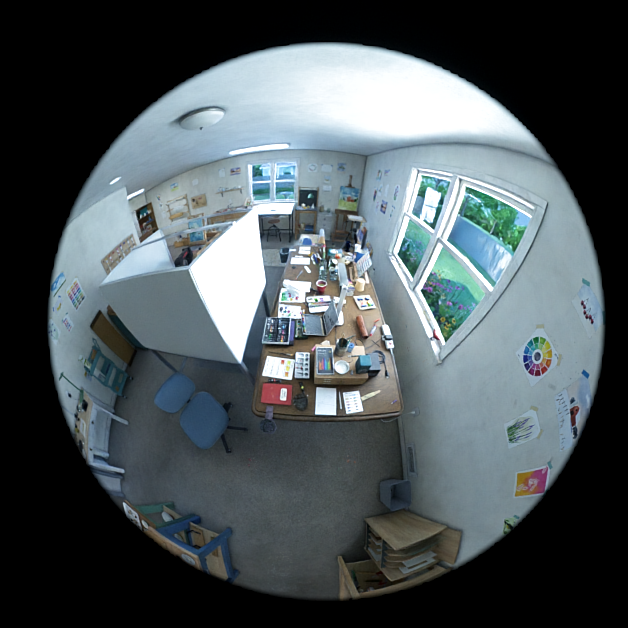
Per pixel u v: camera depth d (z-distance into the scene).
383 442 1.439
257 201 3.659
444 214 0.997
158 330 0.762
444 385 1.023
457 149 0.557
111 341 1.078
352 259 2.133
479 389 0.688
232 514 0.725
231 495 0.884
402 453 1.328
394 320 2.004
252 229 1.058
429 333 1.271
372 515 0.879
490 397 0.589
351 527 0.786
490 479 0.329
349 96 0.360
